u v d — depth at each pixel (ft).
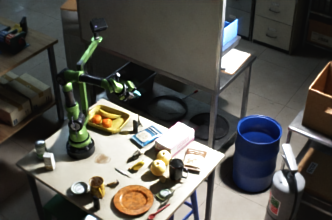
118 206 8.023
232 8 17.179
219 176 12.034
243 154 10.972
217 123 12.262
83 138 8.880
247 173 11.198
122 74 13.498
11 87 13.109
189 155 8.951
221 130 12.041
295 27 16.252
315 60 16.519
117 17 10.796
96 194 8.143
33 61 16.374
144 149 9.262
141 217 7.905
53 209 9.208
